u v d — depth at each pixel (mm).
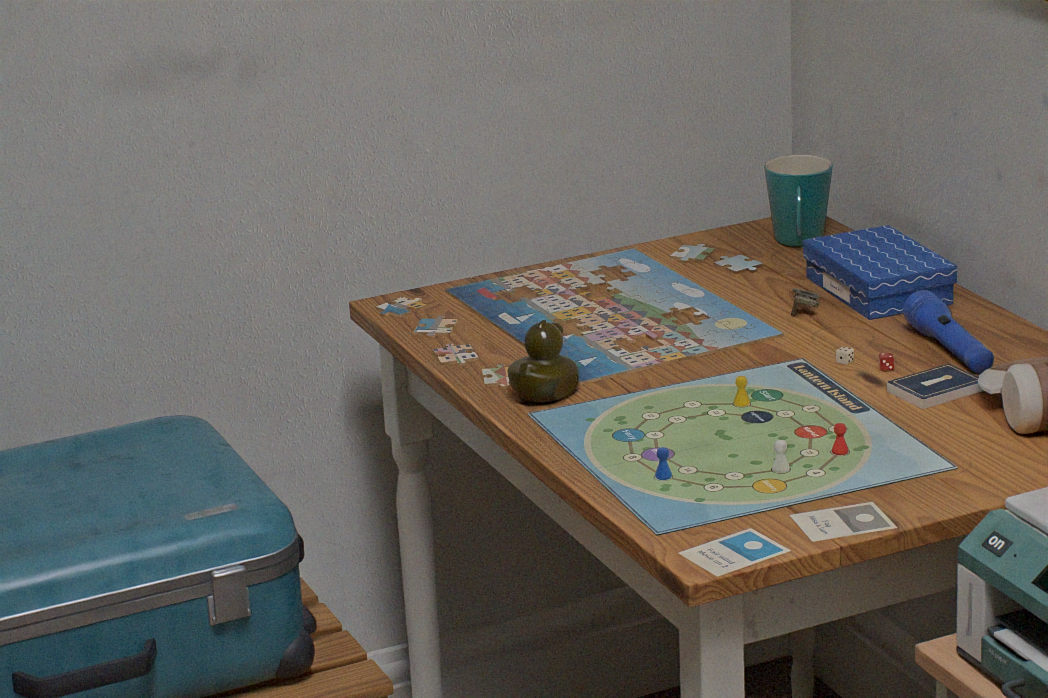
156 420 3019
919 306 2914
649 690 3624
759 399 2770
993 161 3015
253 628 2782
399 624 3434
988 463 2593
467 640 3475
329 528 3340
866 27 3219
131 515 2781
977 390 2763
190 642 2754
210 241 3137
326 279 3222
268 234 3167
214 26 3050
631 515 2517
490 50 3217
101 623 2700
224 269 3157
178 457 2923
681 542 2455
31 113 2987
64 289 3075
